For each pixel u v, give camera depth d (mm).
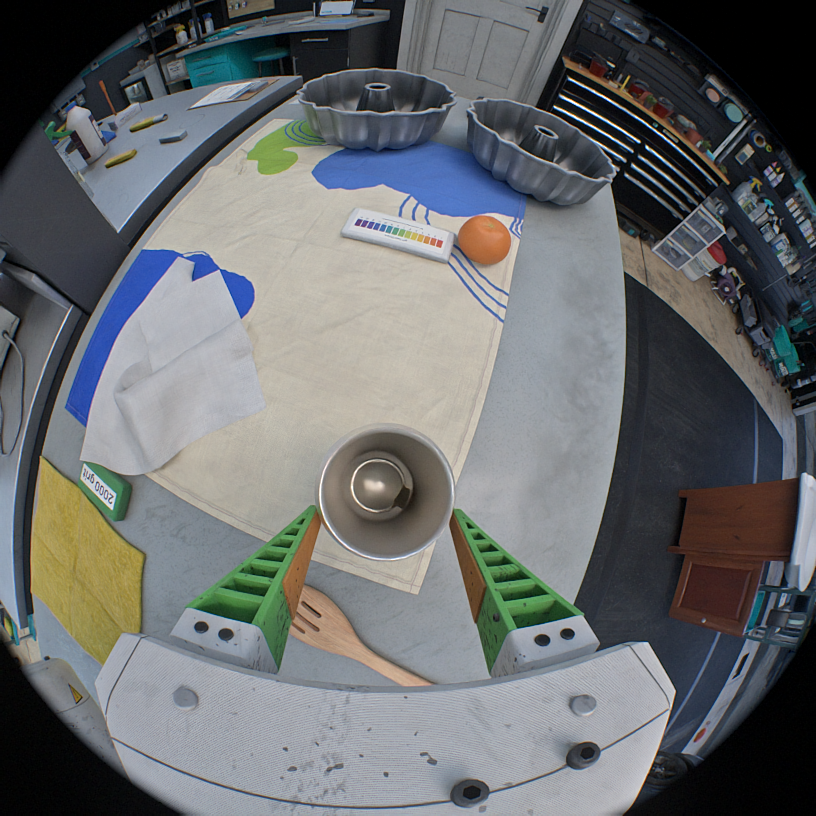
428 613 269
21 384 229
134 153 357
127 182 337
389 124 326
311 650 247
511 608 78
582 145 379
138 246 327
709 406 1430
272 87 436
